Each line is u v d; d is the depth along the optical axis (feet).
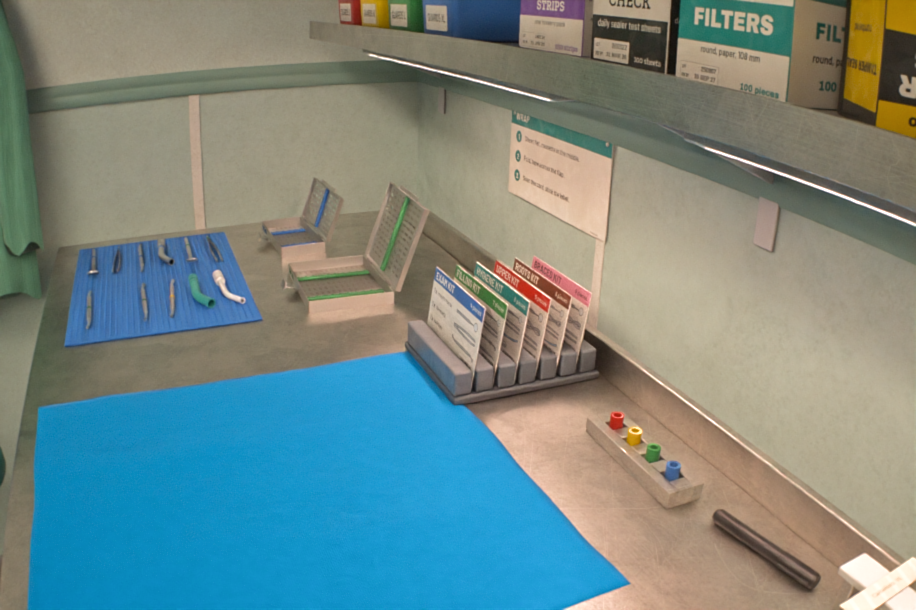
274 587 1.992
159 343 3.372
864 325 2.218
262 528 2.227
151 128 4.790
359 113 5.361
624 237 3.409
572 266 3.857
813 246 2.387
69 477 2.363
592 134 3.486
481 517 2.335
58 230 4.749
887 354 2.139
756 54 1.678
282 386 3.060
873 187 1.190
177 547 2.100
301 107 5.174
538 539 2.244
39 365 3.096
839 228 2.245
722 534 2.259
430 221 4.887
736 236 2.736
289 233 4.937
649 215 3.216
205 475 2.459
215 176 5.100
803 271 2.444
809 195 2.346
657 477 2.444
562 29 2.638
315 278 4.157
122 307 3.714
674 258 3.099
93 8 4.321
